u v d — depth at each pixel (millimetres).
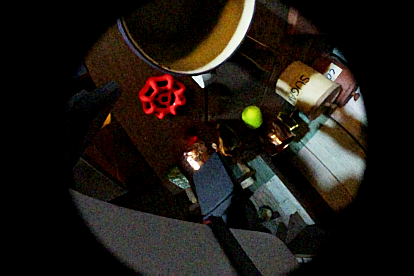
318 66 305
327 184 518
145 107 171
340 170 448
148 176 1750
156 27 120
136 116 186
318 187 566
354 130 362
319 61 302
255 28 177
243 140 443
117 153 286
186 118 240
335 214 519
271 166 829
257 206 1230
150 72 153
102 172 187
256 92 290
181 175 367
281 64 263
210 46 110
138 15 103
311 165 565
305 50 266
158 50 107
